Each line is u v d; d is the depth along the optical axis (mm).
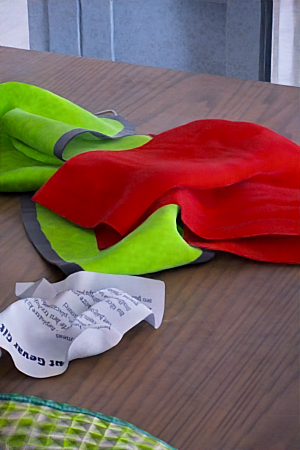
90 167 677
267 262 632
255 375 540
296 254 636
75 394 529
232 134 701
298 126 794
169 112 818
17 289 595
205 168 657
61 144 695
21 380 539
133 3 2166
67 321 558
